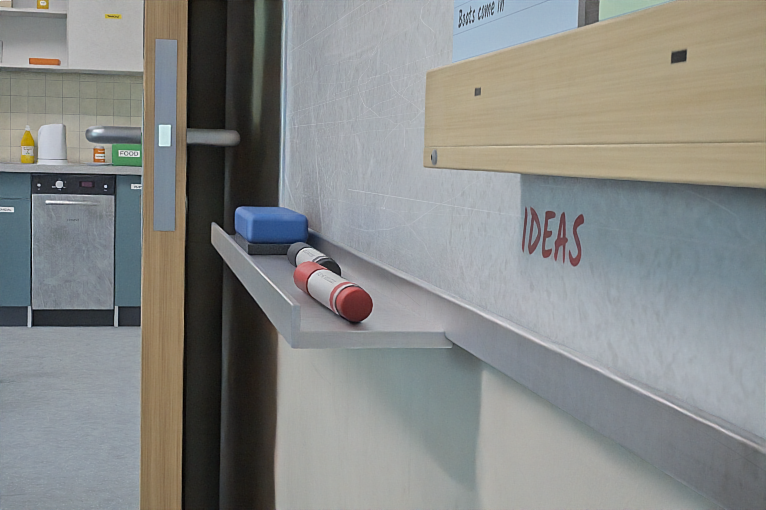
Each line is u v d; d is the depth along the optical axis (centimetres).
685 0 23.1
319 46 96.8
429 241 59.4
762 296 27.6
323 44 94.7
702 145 22.3
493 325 47.1
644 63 24.9
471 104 37.9
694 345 30.9
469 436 57.0
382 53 71.4
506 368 45.4
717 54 21.7
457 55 42.6
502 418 51.9
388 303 64.1
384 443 76.7
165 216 127.3
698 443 29.8
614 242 36.2
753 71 20.5
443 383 62.0
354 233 80.2
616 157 26.3
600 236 37.3
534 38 34.2
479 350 49.0
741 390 28.5
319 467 104.1
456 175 54.4
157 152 126.5
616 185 36.1
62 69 698.1
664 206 32.8
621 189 35.7
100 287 678.1
